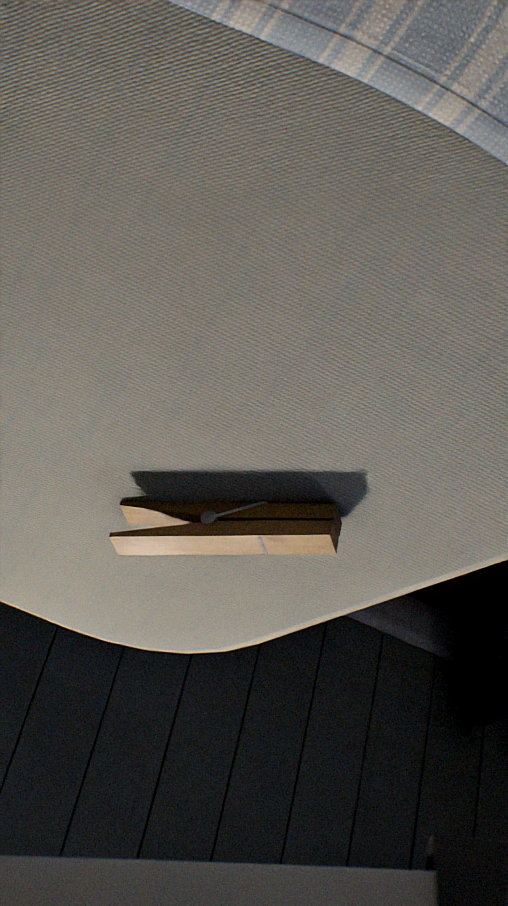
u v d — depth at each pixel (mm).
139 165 312
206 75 288
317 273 328
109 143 308
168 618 476
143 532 411
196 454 396
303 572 435
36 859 74
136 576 457
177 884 72
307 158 301
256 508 407
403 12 266
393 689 1917
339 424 372
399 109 286
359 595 440
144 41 284
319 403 367
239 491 407
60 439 403
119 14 280
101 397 383
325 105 288
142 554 418
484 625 1905
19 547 457
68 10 282
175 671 1769
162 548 414
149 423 389
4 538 454
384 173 300
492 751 1939
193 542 408
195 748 1721
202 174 310
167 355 363
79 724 1665
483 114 281
